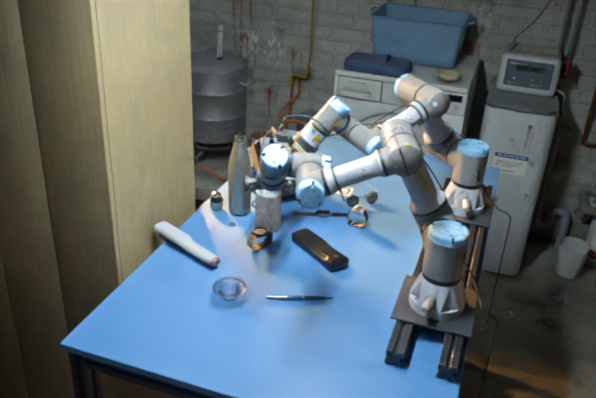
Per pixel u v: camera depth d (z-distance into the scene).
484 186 2.109
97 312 1.518
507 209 3.138
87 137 1.531
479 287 3.211
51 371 1.971
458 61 3.159
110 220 1.622
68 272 1.755
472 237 1.822
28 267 1.800
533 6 3.159
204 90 3.358
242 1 3.640
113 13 1.455
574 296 3.181
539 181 3.045
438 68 3.038
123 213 1.662
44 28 1.438
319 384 1.348
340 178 1.389
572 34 3.081
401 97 1.841
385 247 1.829
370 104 2.968
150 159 1.740
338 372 1.381
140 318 1.507
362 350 1.446
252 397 1.307
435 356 1.440
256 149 1.976
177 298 1.579
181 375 1.352
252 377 1.356
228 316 1.528
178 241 1.743
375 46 3.098
